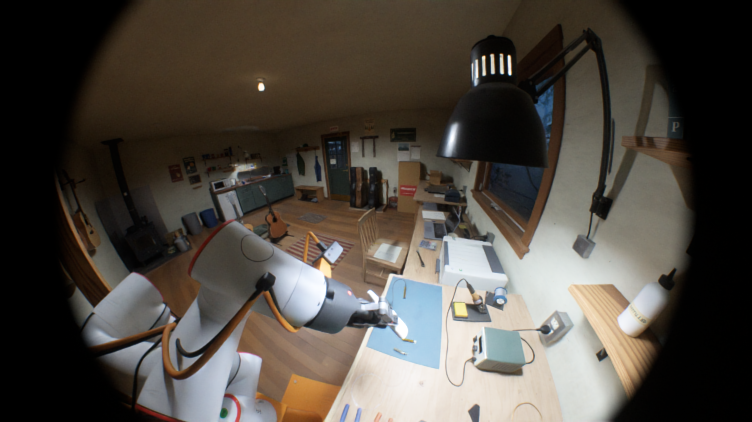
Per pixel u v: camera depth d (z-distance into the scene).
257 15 0.448
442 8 0.518
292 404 0.516
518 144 0.116
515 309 0.440
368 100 2.387
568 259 0.303
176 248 1.838
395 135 3.227
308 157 4.413
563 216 0.356
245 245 0.121
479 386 0.238
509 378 0.229
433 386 0.269
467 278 0.649
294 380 0.670
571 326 0.205
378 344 0.405
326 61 1.125
